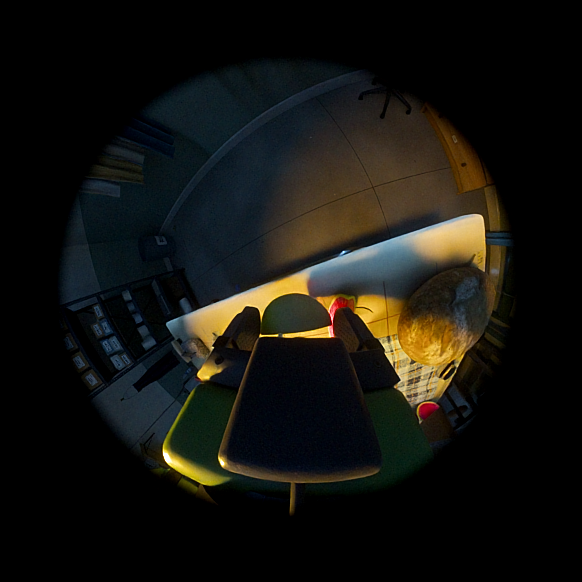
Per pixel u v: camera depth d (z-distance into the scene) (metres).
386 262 0.143
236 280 1.330
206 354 0.357
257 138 0.749
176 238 1.453
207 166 0.911
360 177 0.686
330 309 0.183
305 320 0.093
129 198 0.627
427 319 0.089
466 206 0.414
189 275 1.594
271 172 0.853
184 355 0.355
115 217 0.649
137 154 0.277
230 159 0.882
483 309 0.053
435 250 0.111
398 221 0.707
